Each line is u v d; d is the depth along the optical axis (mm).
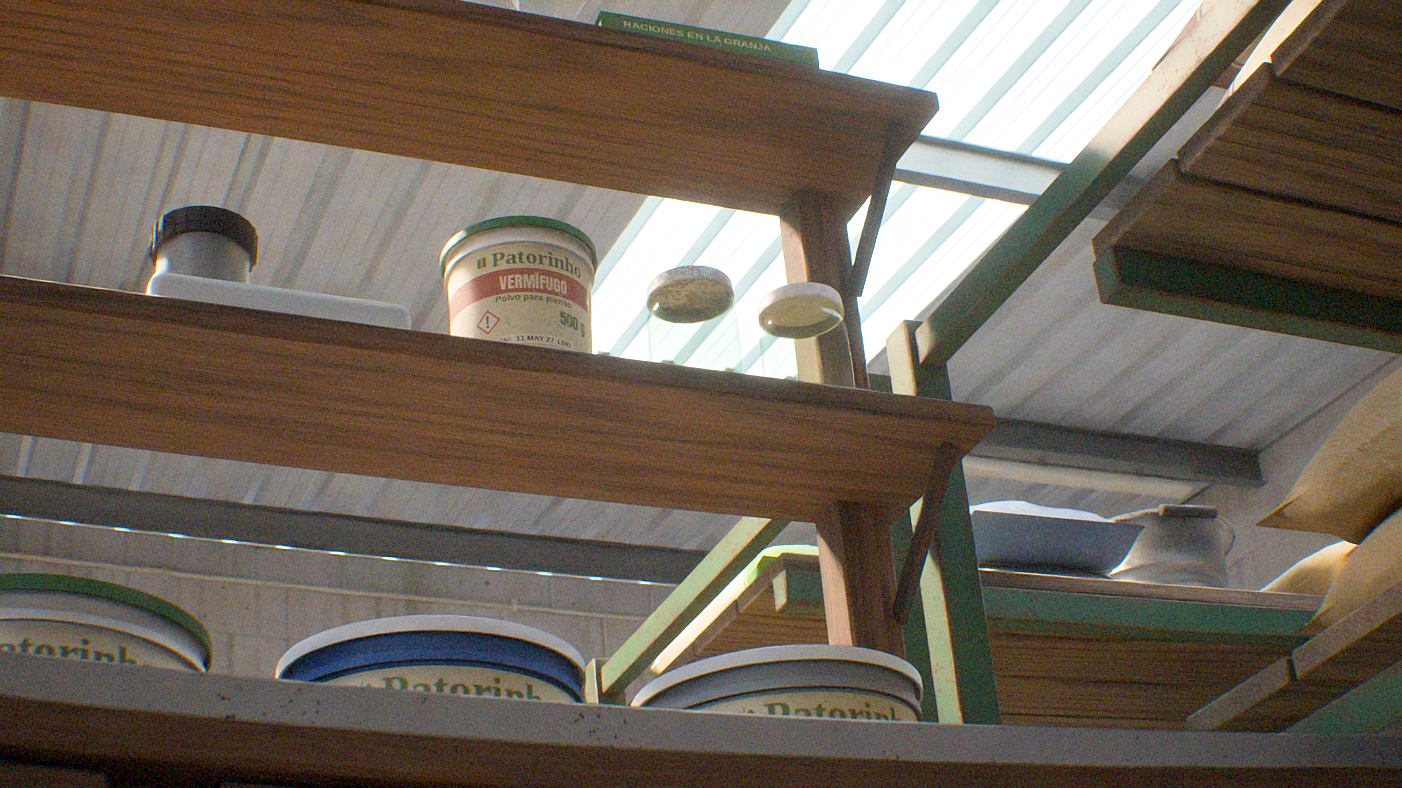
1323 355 6315
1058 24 4568
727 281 1604
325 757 791
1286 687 1306
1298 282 1658
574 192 5121
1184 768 962
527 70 1644
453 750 816
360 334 1393
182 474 6516
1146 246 1592
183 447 1494
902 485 1662
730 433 1551
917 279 5626
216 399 1434
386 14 1562
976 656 1663
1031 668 2441
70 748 750
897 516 1715
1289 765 988
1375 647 1255
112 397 1418
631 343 5870
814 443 1579
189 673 784
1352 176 1525
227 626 6728
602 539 7261
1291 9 1464
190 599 6720
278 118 1666
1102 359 6171
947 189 4924
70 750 750
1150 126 1500
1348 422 1336
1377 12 1341
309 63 1606
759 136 1756
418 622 1232
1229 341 6153
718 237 5341
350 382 1430
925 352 1789
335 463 1538
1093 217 5093
